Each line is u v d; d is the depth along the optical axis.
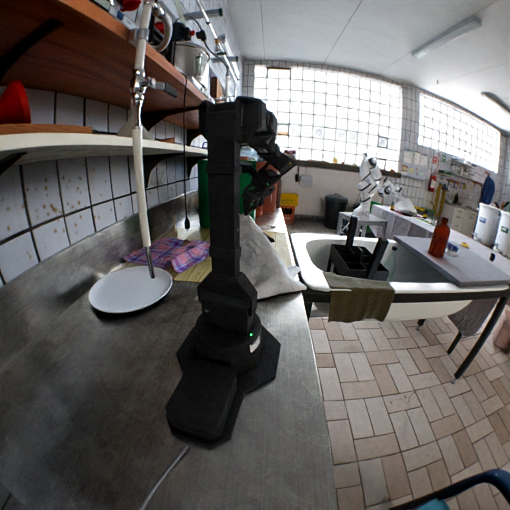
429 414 0.825
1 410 0.169
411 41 1.751
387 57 2.469
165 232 1.145
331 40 2.398
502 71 1.141
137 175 0.354
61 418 0.224
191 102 0.717
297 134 4.123
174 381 0.351
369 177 2.140
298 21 2.012
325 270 1.269
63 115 0.408
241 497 0.177
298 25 2.117
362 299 0.725
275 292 0.603
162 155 0.885
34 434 0.171
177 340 0.450
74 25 0.141
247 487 0.191
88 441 0.207
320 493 0.176
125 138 0.416
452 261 0.893
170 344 0.436
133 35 0.239
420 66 2.345
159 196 1.101
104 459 0.190
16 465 0.102
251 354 0.367
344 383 1.138
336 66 3.327
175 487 0.180
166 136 1.081
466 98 2.651
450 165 3.826
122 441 0.227
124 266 0.758
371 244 1.224
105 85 0.417
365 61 2.846
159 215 1.091
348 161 4.246
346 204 4.038
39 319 0.392
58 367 0.319
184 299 0.596
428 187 4.108
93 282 0.622
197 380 0.305
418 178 4.067
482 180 3.789
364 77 3.399
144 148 0.536
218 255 0.328
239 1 1.614
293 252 1.059
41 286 0.407
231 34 2.155
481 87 1.926
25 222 0.360
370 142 4.027
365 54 2.594
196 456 0.229
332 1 1.434
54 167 0.428
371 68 3.061
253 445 0.252
